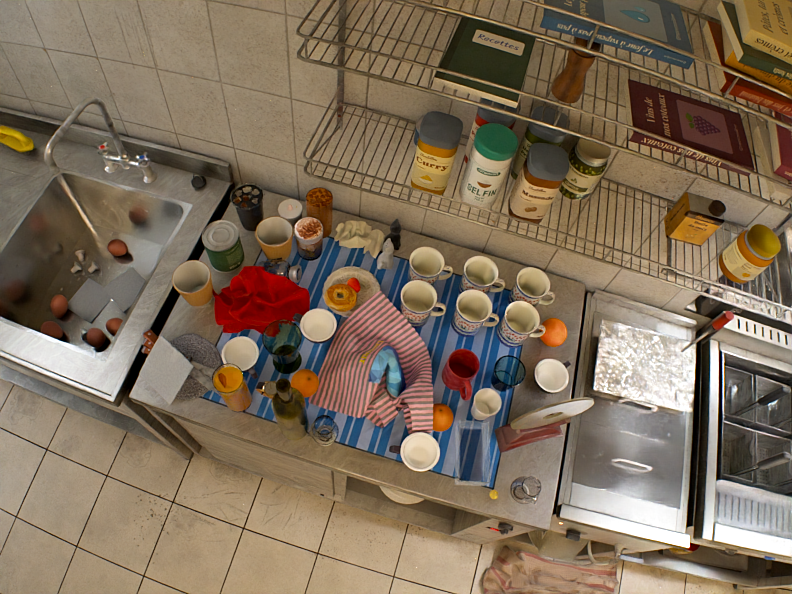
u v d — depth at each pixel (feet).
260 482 6.815
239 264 5.013
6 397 6.883
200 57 4.236
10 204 5.084
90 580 5.969
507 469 4.420
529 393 4.756
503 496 4.312
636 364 4.950
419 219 5.353
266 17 3.747
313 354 4.719
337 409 4.473
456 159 4.514
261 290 4.936
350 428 4.449
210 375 4.461
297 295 4.885
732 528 4.295
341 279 5.037
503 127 3.457
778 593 6.652
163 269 4.919
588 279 5.408
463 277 4.912
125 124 5.254
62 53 4.531
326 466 4.300
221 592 6.130
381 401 4.419
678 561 6.283
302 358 4.691
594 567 6.638
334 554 6.499
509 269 5.346
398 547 6.618
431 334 4.925
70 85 4.911
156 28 4.057
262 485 6.800
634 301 5.369
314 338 4.760
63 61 4.625
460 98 2.930
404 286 4.695
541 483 4.390
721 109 3.083
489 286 4.856
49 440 6.702
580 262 5.215
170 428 5.281
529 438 4.402
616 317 5.372
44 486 6.414
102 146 5.155
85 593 5.886
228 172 5.308
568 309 5.203
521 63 3.080
